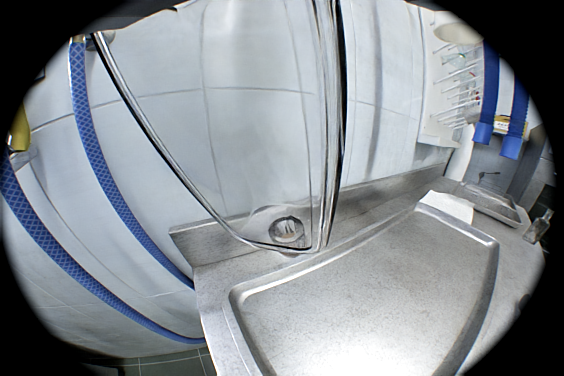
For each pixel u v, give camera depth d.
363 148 0.300
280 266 0.217
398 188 0.437
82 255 0.149
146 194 0.171
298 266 0.226
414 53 0.224
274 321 0.156
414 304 0.147
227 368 0.097
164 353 0.471
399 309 0.147
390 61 0.214
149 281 0.232
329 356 0.107
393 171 0.405
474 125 0.363
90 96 0.086
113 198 0.119
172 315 0.313
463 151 0.610
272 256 0.271
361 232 0.279
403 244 0.265
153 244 0.172
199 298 0.186
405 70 0.242
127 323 0.257
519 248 0.154
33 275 0.094
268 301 0.184
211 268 0.242
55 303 0.128
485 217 0.303
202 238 0.220
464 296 0.127
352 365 0.092
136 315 0.121
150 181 0.167
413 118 0.340
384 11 0.136
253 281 0.198
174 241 0.201
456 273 0.171
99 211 0.146
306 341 0.128
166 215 0.196
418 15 0.152
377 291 0.182
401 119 0.315
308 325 0.148
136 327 0.280
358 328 0.135
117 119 0.115
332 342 0.124
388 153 0.352
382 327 0.129
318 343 0.124
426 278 0.182
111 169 0.136
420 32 0.190
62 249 0.067
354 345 0.115
